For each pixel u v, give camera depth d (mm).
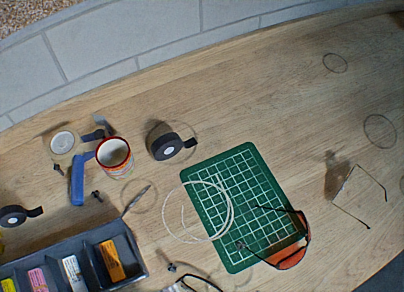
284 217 801
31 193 853
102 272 738
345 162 868
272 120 940
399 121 928
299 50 1074
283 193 831
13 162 903
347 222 786
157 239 788
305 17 1045
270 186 842
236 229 792
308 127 926
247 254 761
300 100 972
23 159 906
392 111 946
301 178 851
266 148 898
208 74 1029
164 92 1001
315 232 780
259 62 1049
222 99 981
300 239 771
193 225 803
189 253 770
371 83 1002
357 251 747
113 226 727
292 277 729
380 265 721
